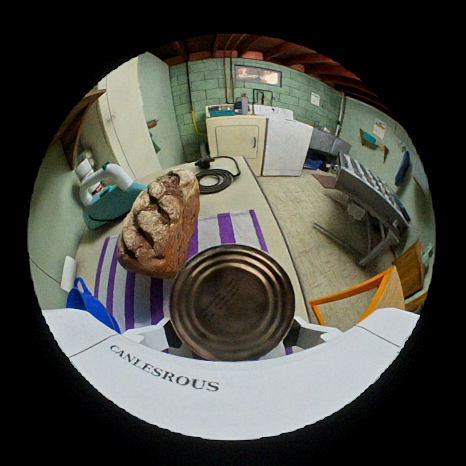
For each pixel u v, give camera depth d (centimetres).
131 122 29.5
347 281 89.0
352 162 82.1
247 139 124.6
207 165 32.7
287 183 169.6
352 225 126.0
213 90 101.9
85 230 24.5
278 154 145.8
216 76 77.5
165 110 89.5
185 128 153.9
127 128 28.6
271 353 11.2
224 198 26.1
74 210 19.5
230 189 27.7
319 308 80.9
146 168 53.0
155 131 80.1
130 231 9.8
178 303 6.7
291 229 125.1
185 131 158.7
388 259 89.1
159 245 10.5
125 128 27.3
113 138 22.9
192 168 34.7
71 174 13.9
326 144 140.2
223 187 27.3
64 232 14.6
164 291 16.2
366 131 76.6
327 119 131.9
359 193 64.0
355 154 140.2
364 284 30.6
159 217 11.2
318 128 157.3
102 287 15.4
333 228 124.2
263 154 151.0
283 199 149.9
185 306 6.6
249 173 31.5
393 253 91.4
